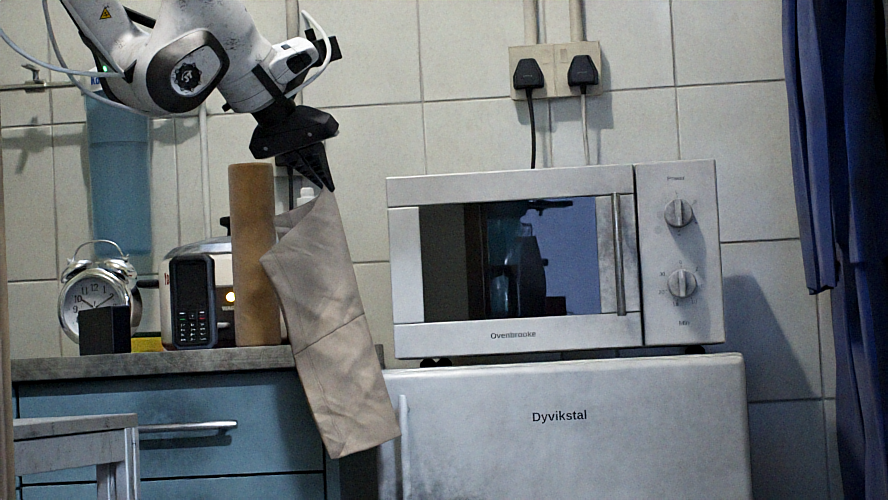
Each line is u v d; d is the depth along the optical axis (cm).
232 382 298.5
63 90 359.7
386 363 352.8
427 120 354.0
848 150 302.7
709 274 302.9
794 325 347.1
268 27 357.1
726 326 348.1
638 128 350.8
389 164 354.2
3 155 360.1
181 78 270.4
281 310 290.4
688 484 291.6
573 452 293.1
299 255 288.4
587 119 351.6
